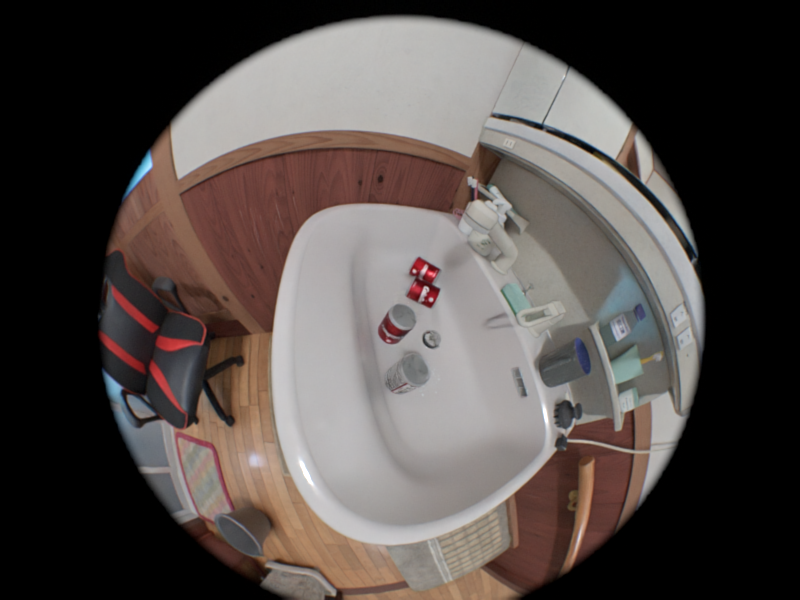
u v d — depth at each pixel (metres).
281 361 0.185
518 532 0.215
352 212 0.407
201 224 0.236
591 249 0.193
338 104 0.161
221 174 0.167
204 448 0.355
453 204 0.496
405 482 0.193
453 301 0.507
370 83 0.124
